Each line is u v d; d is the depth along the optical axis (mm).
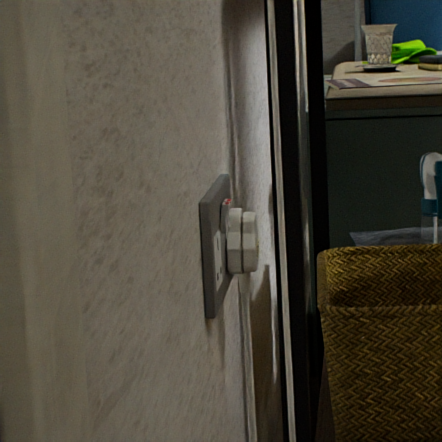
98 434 572
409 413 1274
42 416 416
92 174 576
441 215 1562
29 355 413
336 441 1320
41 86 415
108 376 597
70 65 540
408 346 1256
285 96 1166
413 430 1278
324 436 1364
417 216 2141
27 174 403
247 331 1062
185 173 874
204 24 1006
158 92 770
